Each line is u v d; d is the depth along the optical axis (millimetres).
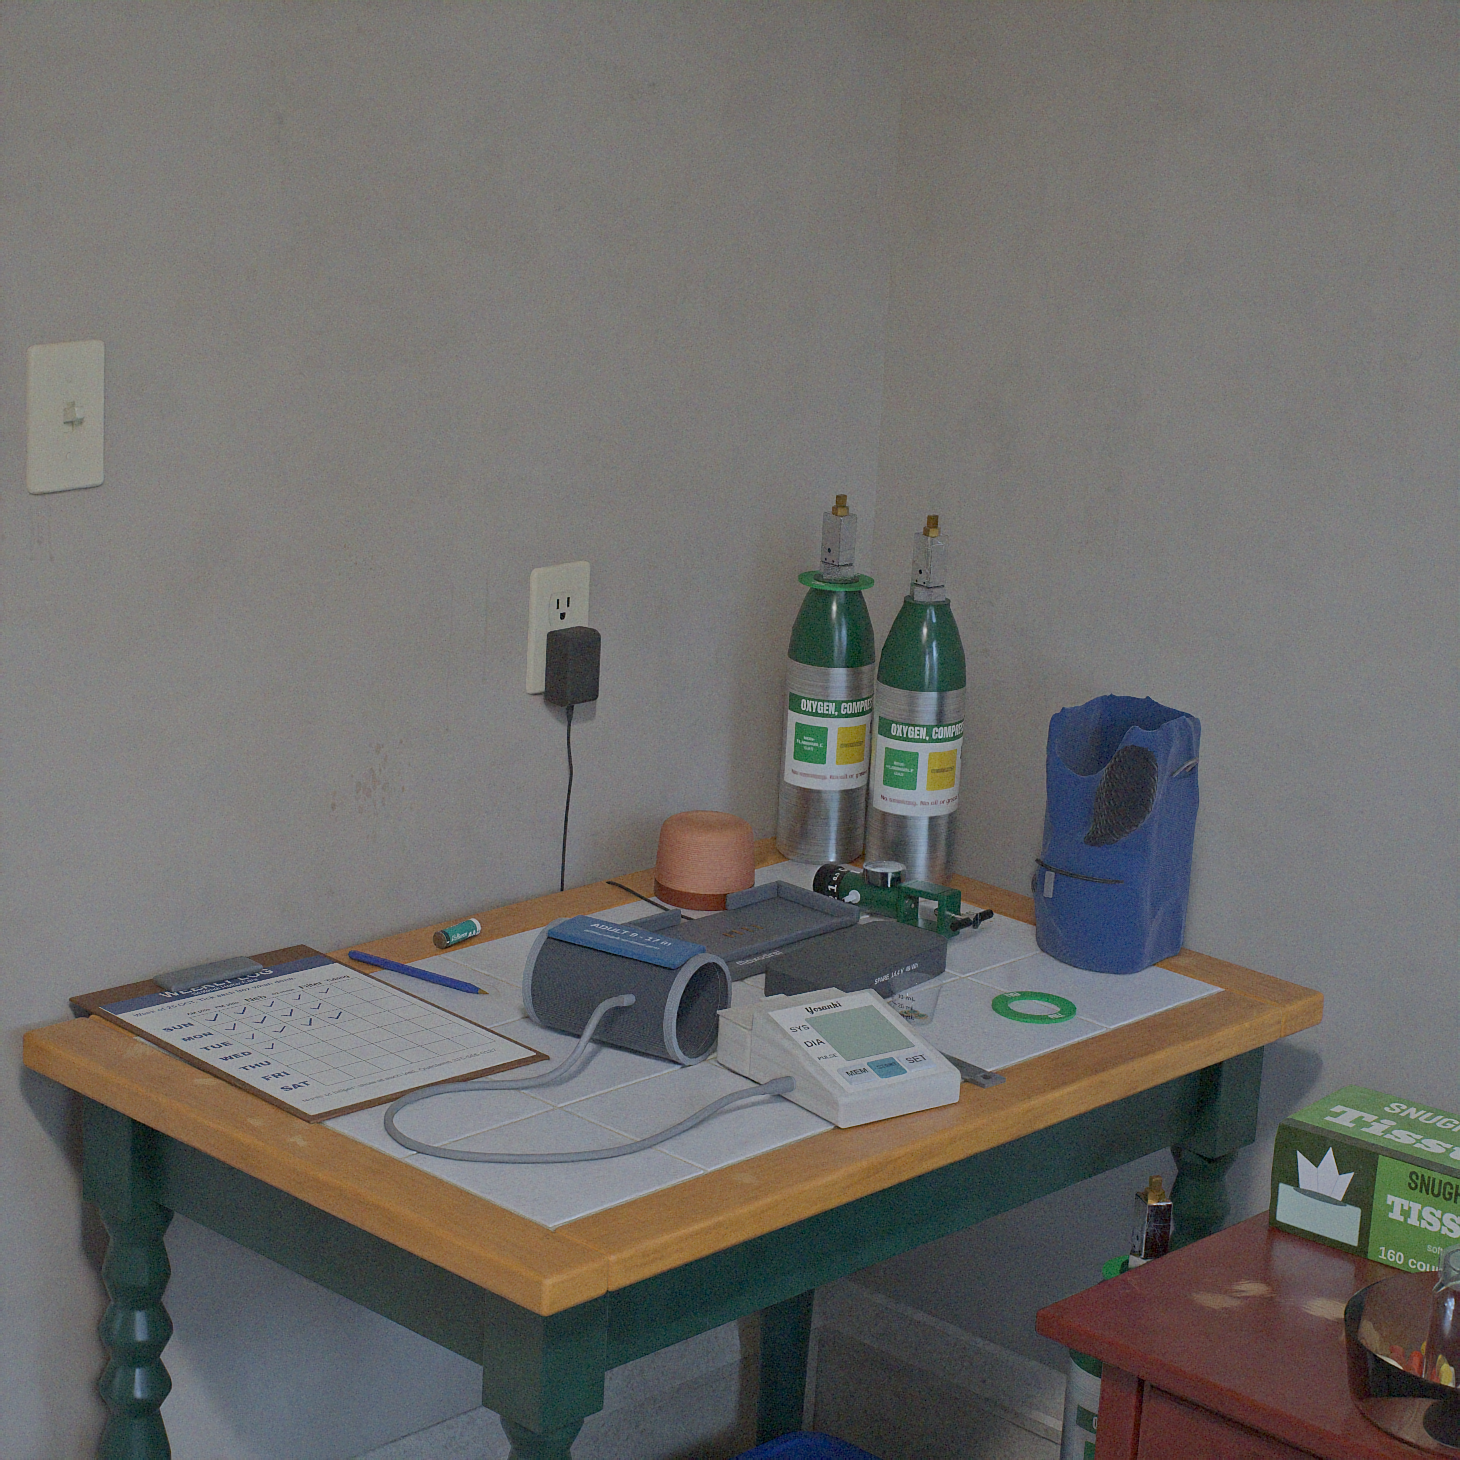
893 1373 3526
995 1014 2870
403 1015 2783
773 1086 2630
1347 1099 2698
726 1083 2688
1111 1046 2811
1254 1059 2971
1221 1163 2978
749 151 3149
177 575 2781
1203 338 3085
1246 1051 2898
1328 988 3102
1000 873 3347
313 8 2754
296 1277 3050
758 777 3349
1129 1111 2888
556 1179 2490
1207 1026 2869
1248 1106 2981
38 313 2629
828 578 3184
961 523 3313
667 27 3040
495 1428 3262
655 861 3269
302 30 2751
